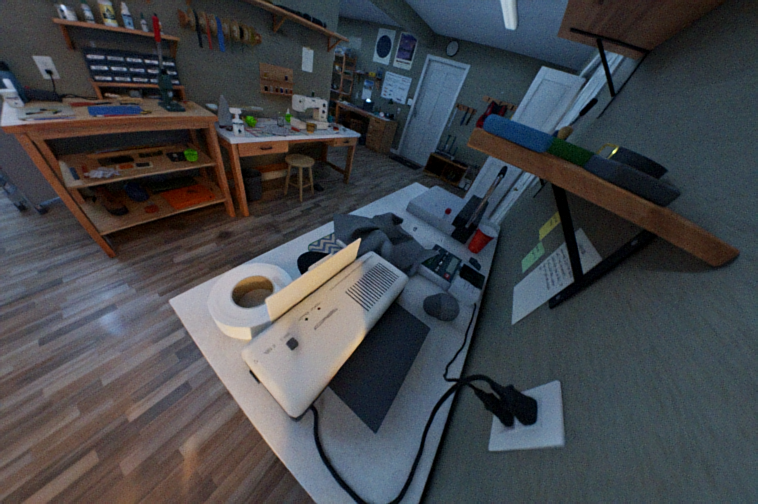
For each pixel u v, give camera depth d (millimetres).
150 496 621
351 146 2635
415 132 4652
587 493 128
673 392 120
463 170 4315
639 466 112
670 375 127
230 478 722
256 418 290
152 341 982
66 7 787
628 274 214
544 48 2520
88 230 1074
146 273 1235
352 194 2795
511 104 3369
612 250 259
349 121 5358
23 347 780
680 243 141
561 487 145
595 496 122
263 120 1960
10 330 803
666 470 100
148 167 1241
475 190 2848
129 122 971
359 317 378
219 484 701
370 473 276
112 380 821
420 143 4686
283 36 1773
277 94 1990
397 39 3917
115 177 1090
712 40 261
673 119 273
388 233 702
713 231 150
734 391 93
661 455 106
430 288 595
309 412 313
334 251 603
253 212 1972
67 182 958
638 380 145
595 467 134
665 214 140
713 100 212
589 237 325
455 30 3074
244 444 808
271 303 304
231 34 1387
